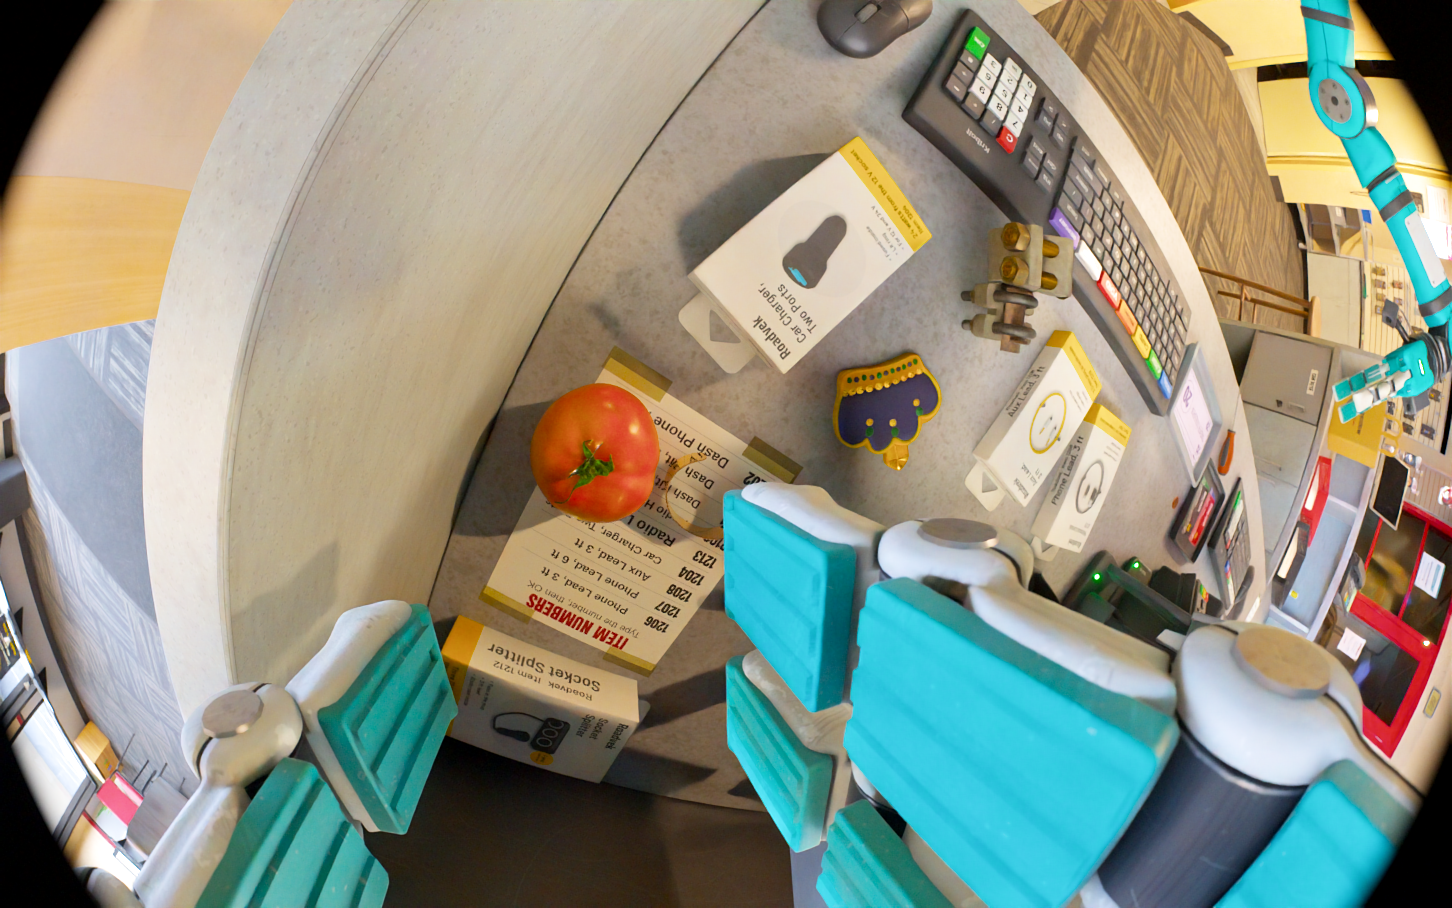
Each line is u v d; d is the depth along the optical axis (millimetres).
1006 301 269
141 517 887
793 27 231
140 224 327
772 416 314
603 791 394
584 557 319
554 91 93
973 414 346
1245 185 1442
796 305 261
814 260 255
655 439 259
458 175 79
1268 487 943
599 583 327
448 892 215
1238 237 1534
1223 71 1155
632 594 335
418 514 190
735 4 173
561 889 274
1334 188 891
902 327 312
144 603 963
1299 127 974
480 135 76
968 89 245
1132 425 396
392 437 121
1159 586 482
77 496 688
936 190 285
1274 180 1450
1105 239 297
